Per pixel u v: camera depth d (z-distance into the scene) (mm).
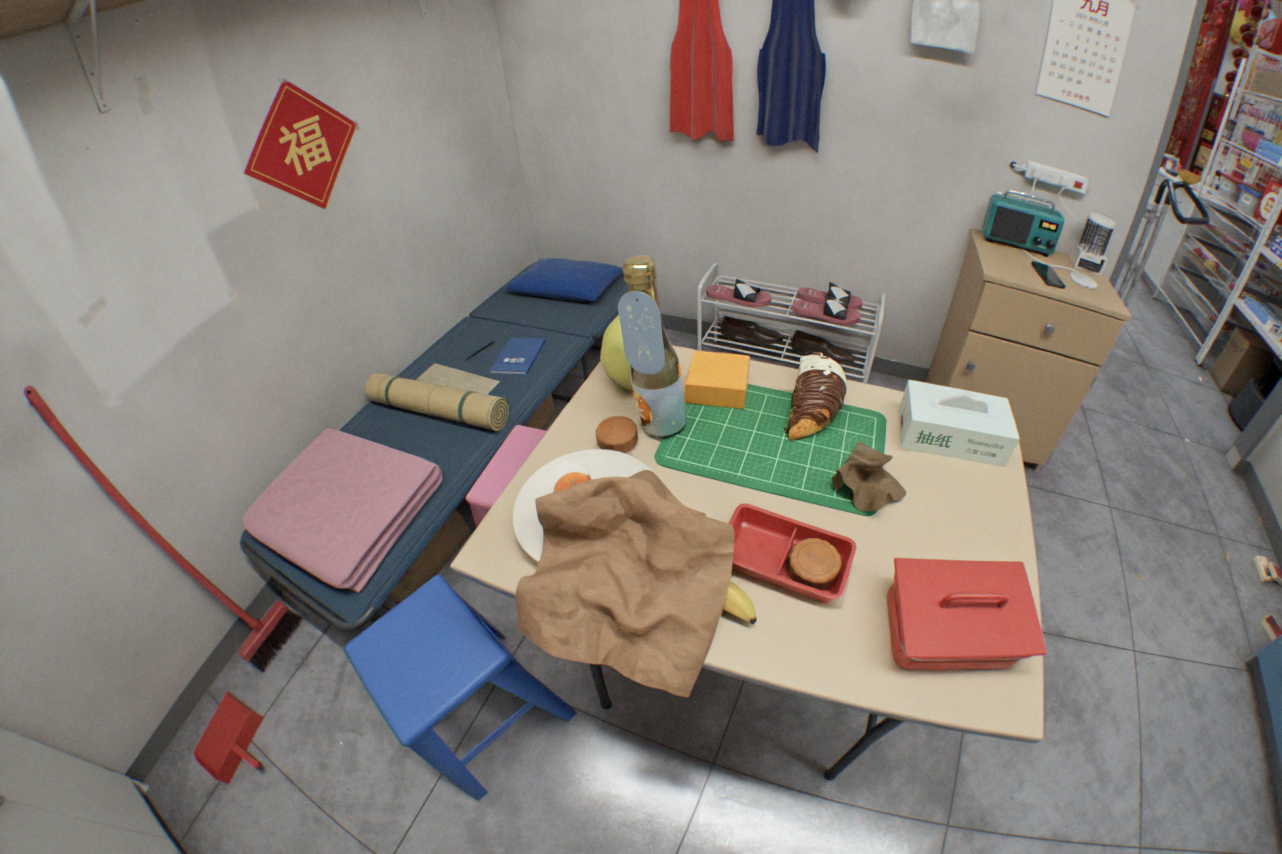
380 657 858
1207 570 1197
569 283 1953
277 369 1273
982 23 1070
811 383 813
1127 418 1789
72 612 720
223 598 1079
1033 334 1303
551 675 1234
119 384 819
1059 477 1593
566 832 940
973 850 810
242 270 1084
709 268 2083
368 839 885
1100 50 938
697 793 1003
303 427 1407
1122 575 1264
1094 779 852
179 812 821
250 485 1250
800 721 1112
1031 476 1610
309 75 1051
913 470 762
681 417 823
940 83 1256
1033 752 950
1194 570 1211
